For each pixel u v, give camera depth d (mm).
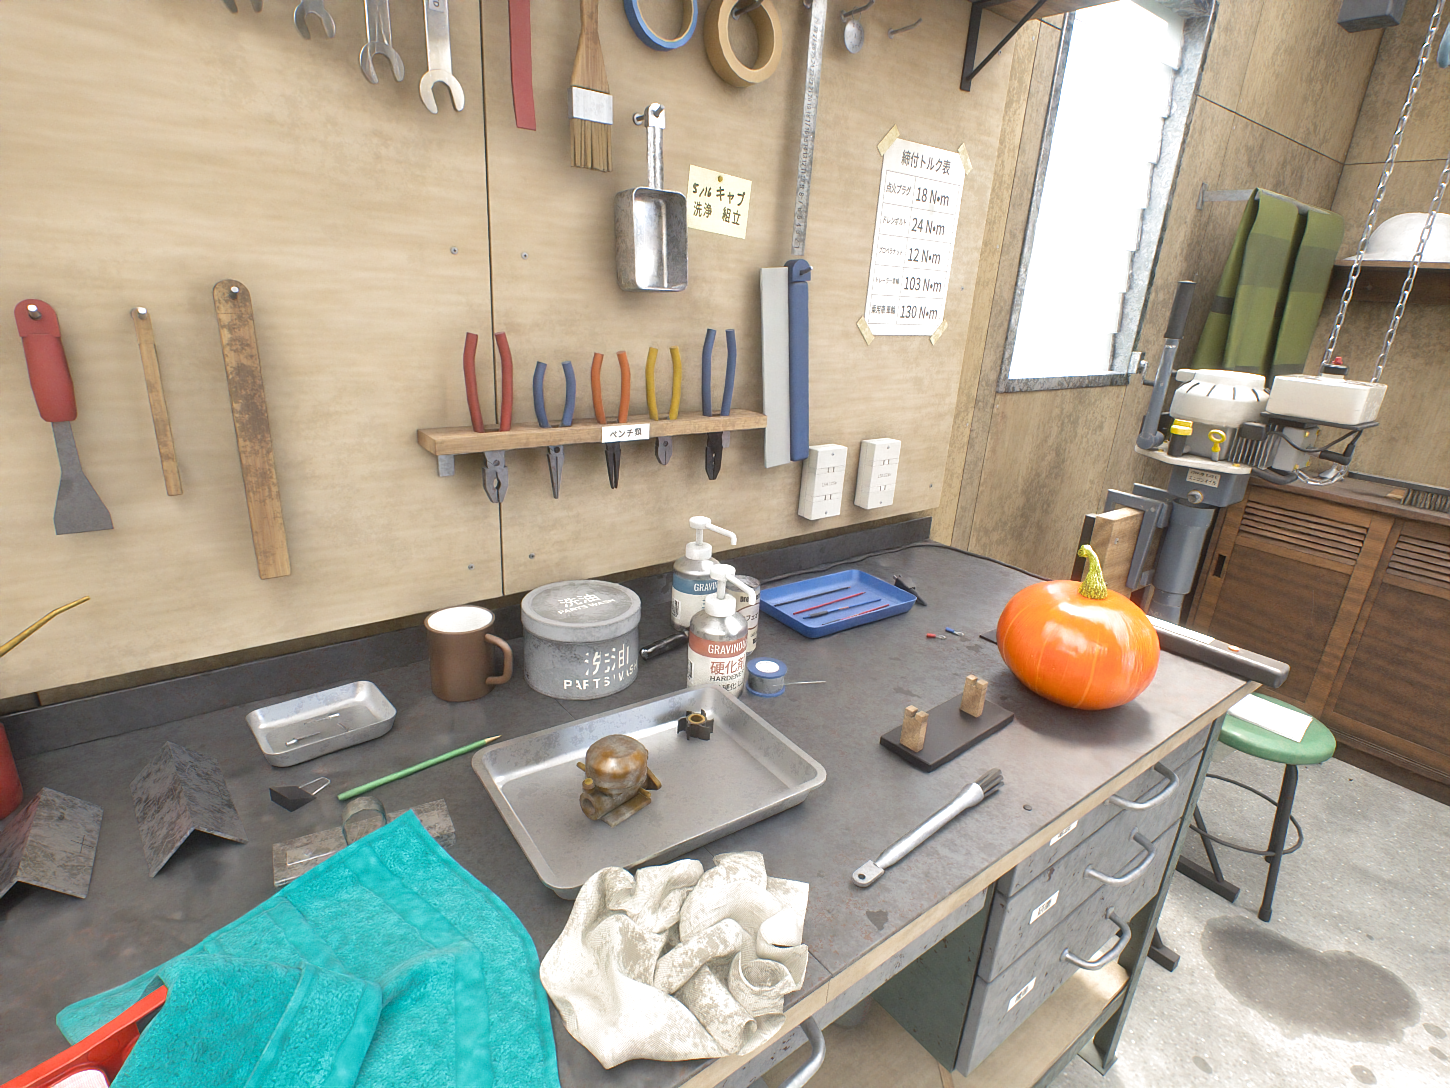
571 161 862
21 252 635
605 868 614
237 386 723
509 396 889
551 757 806
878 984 718
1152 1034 1505
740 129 1018
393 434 862
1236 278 1935
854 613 1226
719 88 981
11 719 747
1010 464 1775
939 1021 970
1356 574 2359
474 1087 484
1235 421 1484
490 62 809
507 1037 518
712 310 1079
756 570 1332
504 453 951
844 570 1415
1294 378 1399
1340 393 1348
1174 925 1774
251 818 704
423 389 868
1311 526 2432
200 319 722
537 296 917
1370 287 2446
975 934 900
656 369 1051
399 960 566
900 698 988
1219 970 1662
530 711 902
